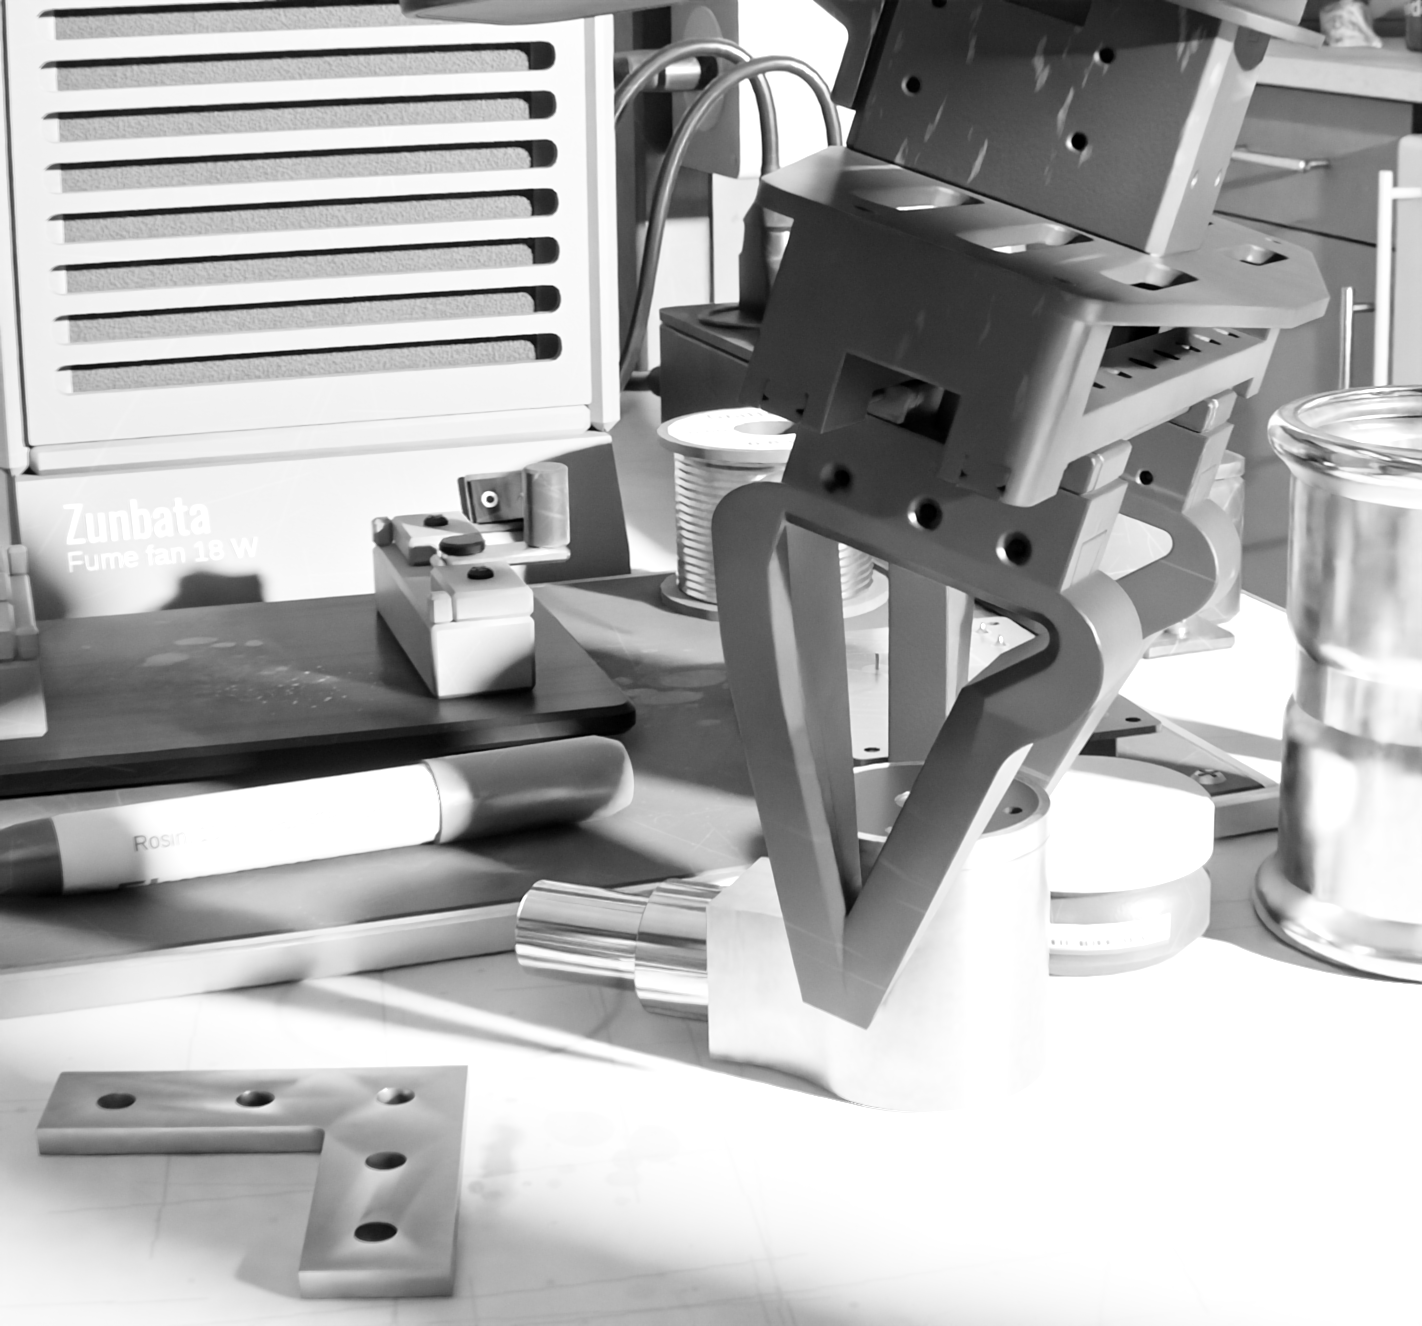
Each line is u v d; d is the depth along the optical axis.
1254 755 0.519
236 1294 0.309
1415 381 2.398
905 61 0.347
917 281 0.286
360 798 0.436
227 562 0.606
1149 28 0.336
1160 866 0.407
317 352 0.629
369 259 0.630
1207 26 0.333
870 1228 0.329
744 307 0.828
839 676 0.346
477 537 0.535
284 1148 0.347
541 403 0.644
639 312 0.761
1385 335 2.373
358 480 0.624
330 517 0.618
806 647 0.335
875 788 0.377
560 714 0.494
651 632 0.582
